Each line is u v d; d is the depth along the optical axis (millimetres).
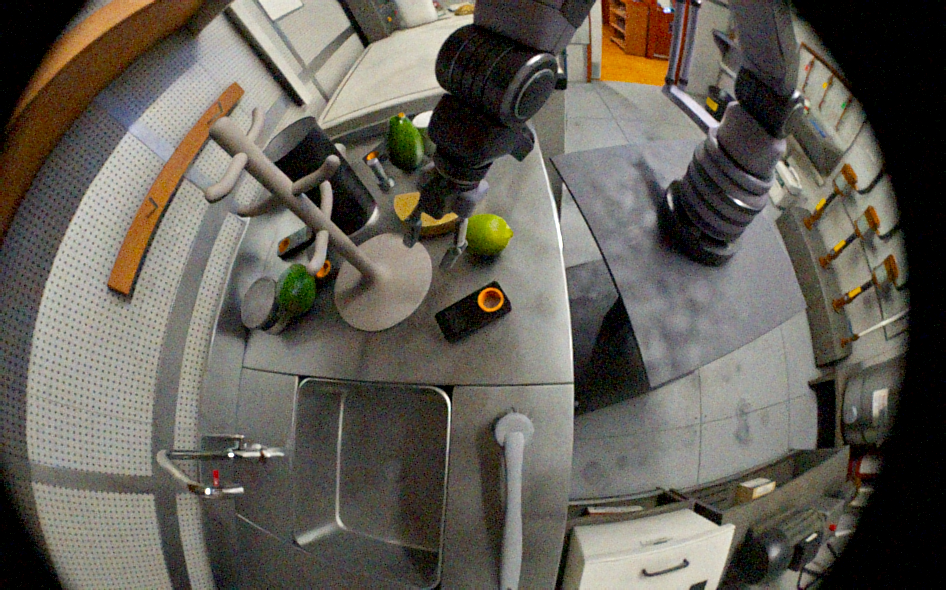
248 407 430
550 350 326
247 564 322
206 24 217
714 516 442
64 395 129
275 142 343
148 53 158
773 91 90
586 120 1540
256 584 302
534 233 382
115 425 205
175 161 293
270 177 207
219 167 406
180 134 301
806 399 570
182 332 352
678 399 918
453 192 207
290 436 386
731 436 752
